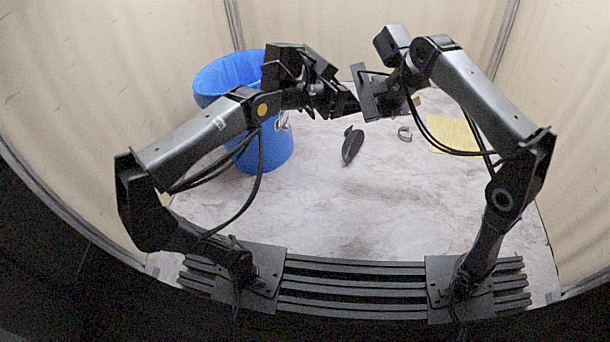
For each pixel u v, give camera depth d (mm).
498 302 518
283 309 503
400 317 505
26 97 147
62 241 770
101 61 360
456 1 912
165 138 263
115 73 421
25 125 156
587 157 534
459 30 1022
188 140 266
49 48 182
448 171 876
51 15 153
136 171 225
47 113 217
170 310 994
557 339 931
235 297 492
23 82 131
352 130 945
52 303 467
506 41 994
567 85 615
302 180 823
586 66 513
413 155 924
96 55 337
